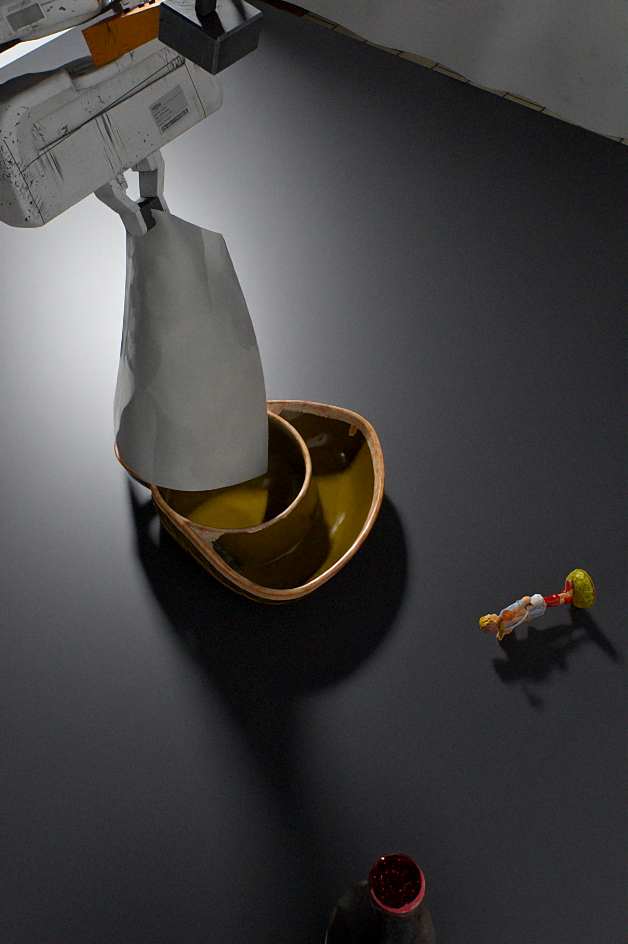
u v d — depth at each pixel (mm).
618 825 684
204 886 655
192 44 524
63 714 729
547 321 1001
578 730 726
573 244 1078
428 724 727
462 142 1197
